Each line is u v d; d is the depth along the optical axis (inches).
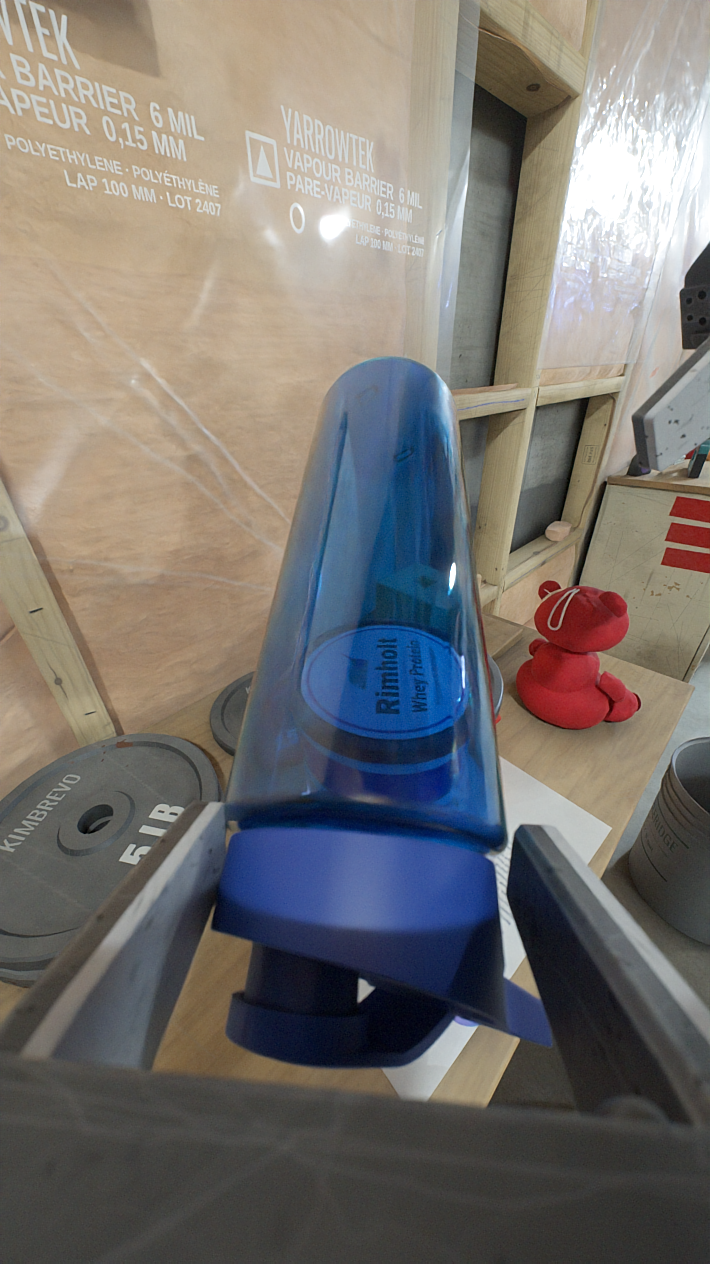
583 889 2.84
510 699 19.63
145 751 16.32
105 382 14.62
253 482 20.35
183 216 14.71
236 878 3.35
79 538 16.08
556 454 53.63
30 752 17.13
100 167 12.97
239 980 10.91
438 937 2.85
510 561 49.41
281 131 15.59
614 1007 2.17
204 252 15.67
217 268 16.39
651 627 56.98
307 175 16.77
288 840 3.21
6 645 15.98
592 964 2.39
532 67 23.42
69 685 17.33
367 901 2.86
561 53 23.78
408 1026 3.40
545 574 53.37
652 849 37.95
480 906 3.17
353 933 2.76
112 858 12.67
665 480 50.21
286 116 15.52
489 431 38.30
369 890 2.90
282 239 17.22
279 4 14.24
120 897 2.60
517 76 24.08
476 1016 3.57
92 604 17.43
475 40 21.27
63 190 12.59
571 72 24.86
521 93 25.61
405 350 25.37
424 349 24.61
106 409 14.95
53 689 16.97
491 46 21.72
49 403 13.88
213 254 15.94
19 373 13.16
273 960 3.21
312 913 2.86
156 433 16.20
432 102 19.57
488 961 3.02
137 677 19.80
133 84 12.70
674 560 52.12
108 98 12.10
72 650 16.92
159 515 17.47
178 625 19.91
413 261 22.99
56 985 2.01
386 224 20.44
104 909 2.50
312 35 15.44
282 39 14.62
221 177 15.13
